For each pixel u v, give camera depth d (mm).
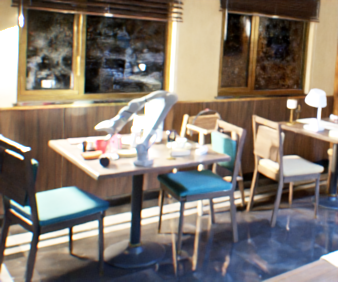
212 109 4709
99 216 2892
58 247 3297
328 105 5871
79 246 3335
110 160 2764
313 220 4148
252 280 3044
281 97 5316
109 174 2633
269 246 3562
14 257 3112
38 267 3008
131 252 3219
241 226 3899
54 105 3699
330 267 1717
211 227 3834
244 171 5080
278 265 3273
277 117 5314
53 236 3461
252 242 3610
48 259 3119
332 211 4406
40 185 3699
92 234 3542
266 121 4004
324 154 5926
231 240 3618
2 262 2857
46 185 3730
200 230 3759
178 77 4426
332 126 4648
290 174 3952
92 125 3920
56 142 3226
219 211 4196
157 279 2970
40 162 3680
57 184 3785
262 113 5158
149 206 4191
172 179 3479
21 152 2548
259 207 4369
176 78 4413
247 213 4197
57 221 2683
